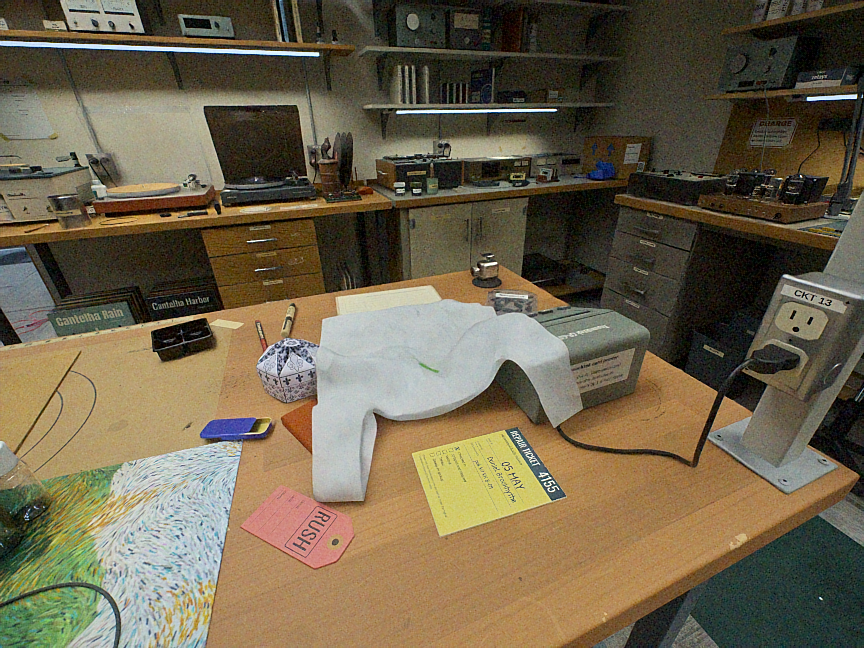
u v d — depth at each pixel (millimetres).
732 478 412
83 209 1527
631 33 2450
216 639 292
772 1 1601
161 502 397
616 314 533
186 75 1924
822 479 409
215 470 433
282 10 1777
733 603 1059
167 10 1801
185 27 1676
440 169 2139
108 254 2125
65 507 394
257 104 2084
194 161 2089
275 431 489
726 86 1800
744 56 1694
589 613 303
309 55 1911
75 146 1885
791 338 339
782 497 391
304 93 2142
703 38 2071
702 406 515
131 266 2190
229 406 534
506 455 444
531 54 2262
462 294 864
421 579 327
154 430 495
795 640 982
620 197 1916
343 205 1833
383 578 329
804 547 1192
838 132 1635
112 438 483
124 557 347
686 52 2165
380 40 2168
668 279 1784
